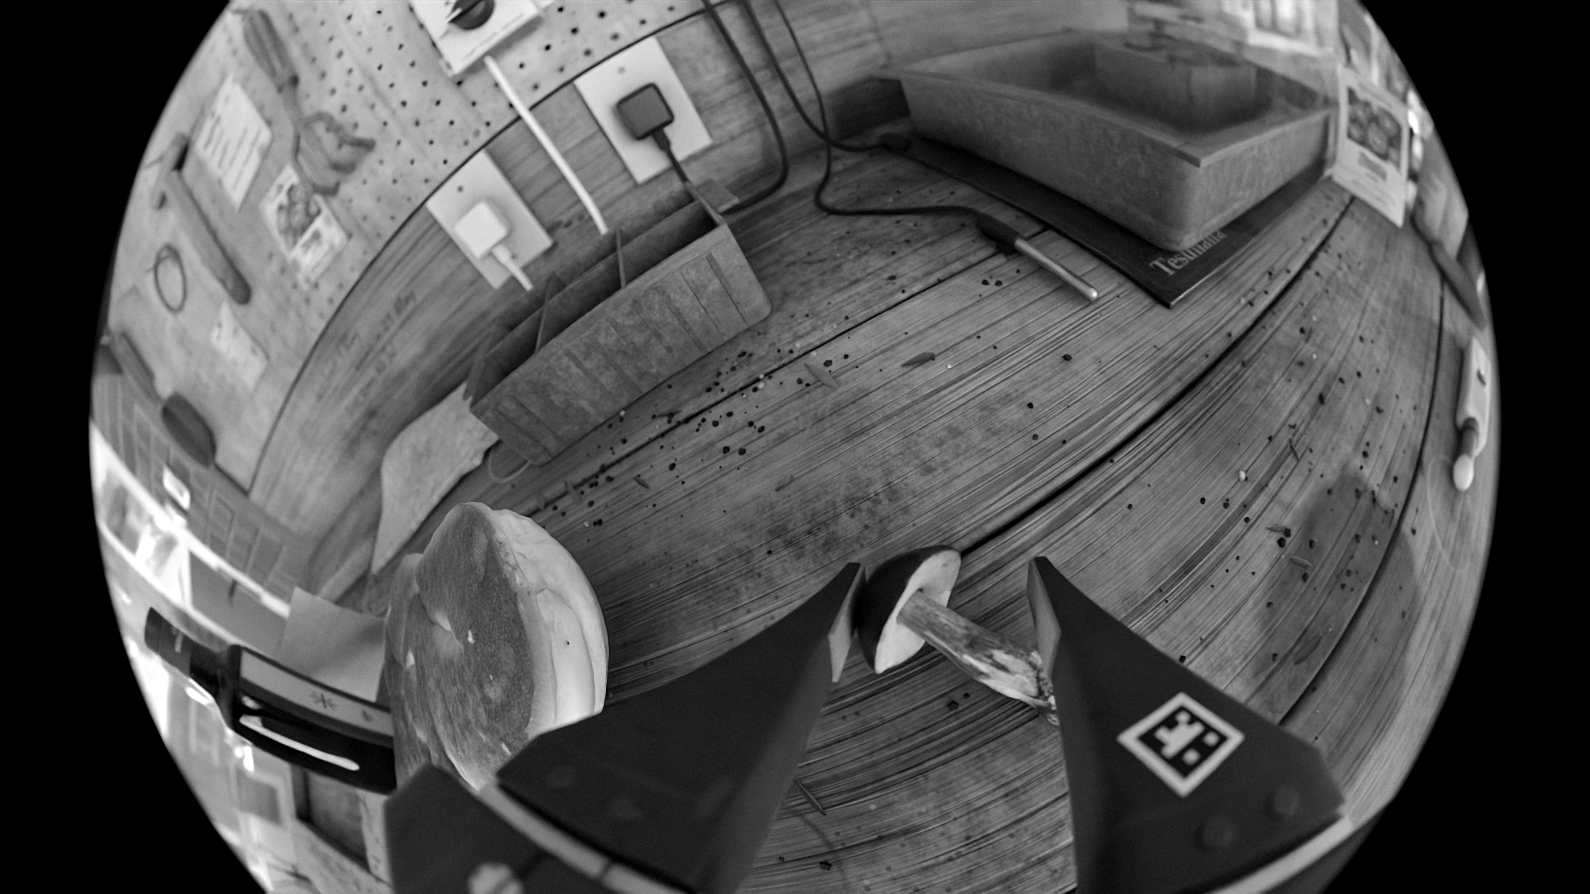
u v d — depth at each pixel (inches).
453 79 7.87
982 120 8.26
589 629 4.29
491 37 6.76
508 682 3.27
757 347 8.21
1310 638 2.01
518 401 7.48
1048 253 6.93
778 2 9.34
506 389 7.19
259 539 14.70
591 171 11.88
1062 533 4.36
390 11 4.76
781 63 11.28
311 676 4.18
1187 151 3.65
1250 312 4.49
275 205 6.27
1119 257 6.06
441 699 3.46
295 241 7.72
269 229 6.61
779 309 8.66
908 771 3.50
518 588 3.76
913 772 3.48
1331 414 2.98
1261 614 2.61
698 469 6.98
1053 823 2.55
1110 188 6.02
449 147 9.38
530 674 3.30
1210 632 2.89
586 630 4.25
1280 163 4.43
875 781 3.54
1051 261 6.38
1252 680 2.28
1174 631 3.14
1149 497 4.08
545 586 4.26
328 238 8.63
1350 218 3.68
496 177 10.35
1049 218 7.27
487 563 3.94
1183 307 5.16
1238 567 3.06
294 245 7.78
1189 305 5.13
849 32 10.92
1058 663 2.56
